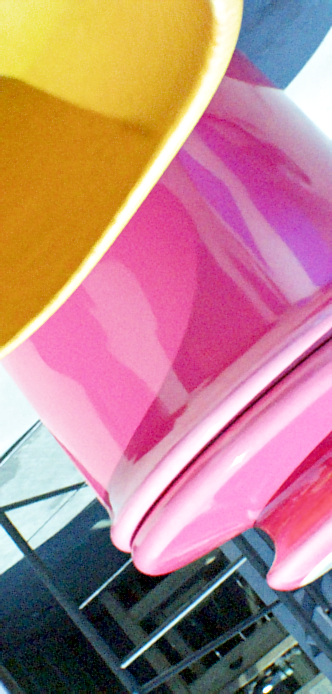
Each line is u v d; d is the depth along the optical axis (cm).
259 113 26.8
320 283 24.6
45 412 27.7
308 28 33.8
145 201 25.3
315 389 23.7
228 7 13.7
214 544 28.6
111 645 755.3
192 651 719.1
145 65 16.3
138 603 684.5
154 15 15.9
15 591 527.0
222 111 26.4
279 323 24.2
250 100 27.0
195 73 15.2
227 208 25.2
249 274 24.6
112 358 25.3
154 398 24.9
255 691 698.5
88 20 17.0
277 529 27.1
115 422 25.6
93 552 573.2
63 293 16.8
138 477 25.3
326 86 38.3
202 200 25.2
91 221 16.9
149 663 746.8
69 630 719.6
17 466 380.0
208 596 687.5
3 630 581.6
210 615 737.2
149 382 24.9
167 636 724.1
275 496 26.5
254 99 27.1
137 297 25.0
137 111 16.5
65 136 17.5
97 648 307.1
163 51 15.9
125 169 16.7
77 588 622.3
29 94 17.9
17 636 620.1
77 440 26.9
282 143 26.4
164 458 24.6
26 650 640.5
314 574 26.8
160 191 25.3
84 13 17.0
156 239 25.1
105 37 16.8
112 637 755.5
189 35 15.2
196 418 24.2
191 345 24.6
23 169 17.8
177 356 24.7
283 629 658.0
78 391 26.1
